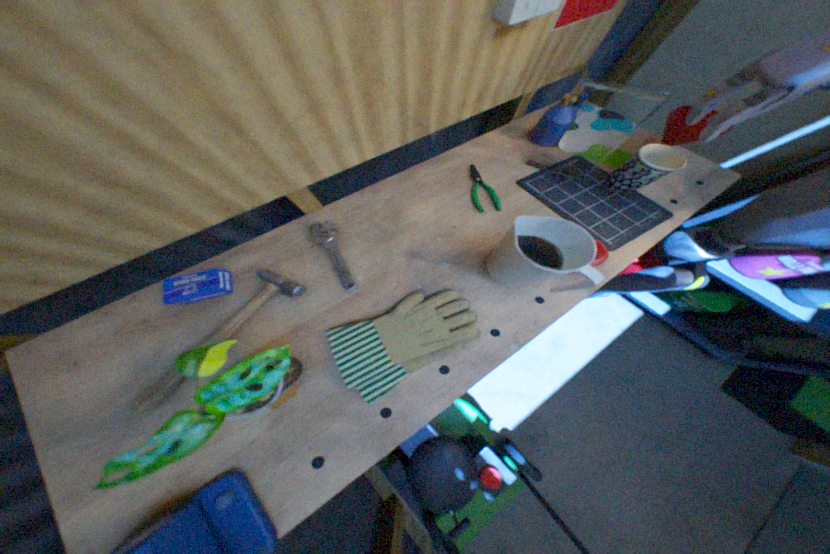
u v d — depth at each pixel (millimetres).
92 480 277
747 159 727
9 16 139
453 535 620
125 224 280
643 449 988
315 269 397
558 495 920
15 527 325
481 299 380
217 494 263
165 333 348
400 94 336
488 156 520
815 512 849
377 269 399
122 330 349
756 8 543
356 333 330
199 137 245
